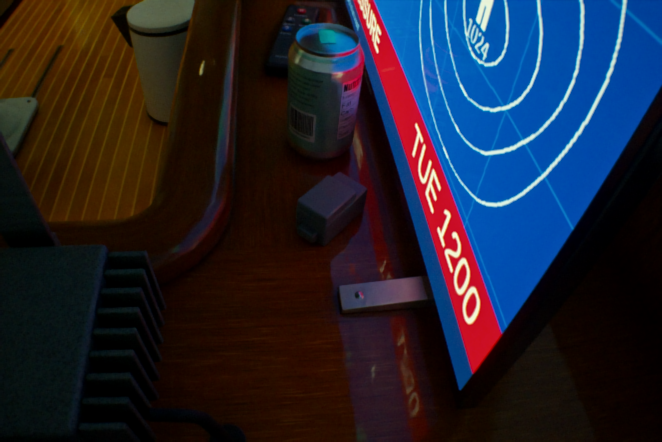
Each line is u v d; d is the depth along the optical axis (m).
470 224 0.288
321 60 0.398
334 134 0.453
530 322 0.227
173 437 0.301
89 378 0.221
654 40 0.136
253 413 0.317
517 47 0.221
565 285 0.204
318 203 0.399
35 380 0.213
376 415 0.323
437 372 0.348
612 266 0.426
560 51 0.187
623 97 0.153
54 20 2.419
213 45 0.564
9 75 2.058
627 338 0.376
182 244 0.372
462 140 0.295
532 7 0.205
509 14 0.226
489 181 0.261
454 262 0.316
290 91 0.436
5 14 1.466
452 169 0.313
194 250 0.377
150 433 0.252
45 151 1.739
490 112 0.255
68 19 2.431
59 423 0.201
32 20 2.413
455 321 0.316
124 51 2.233
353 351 0.354
